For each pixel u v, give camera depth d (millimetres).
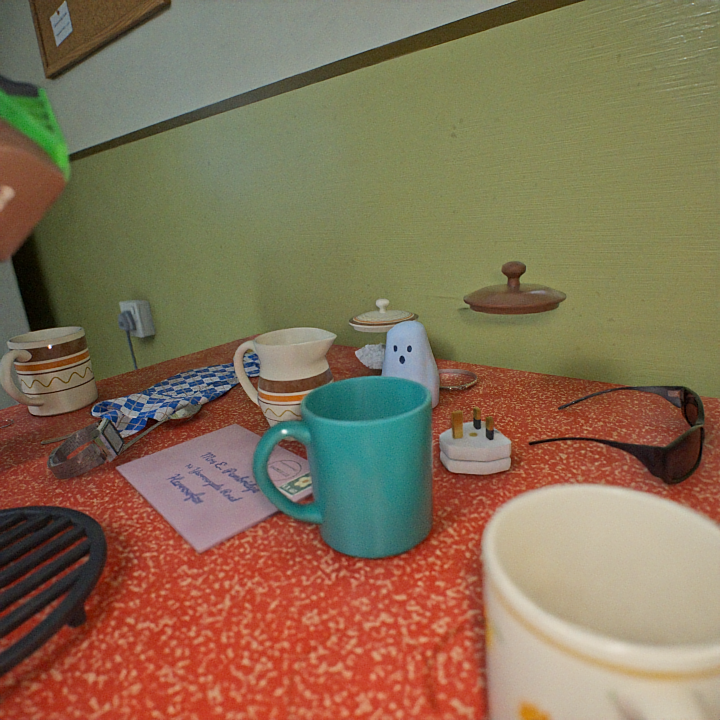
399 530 295
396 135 671
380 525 290
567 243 570
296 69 747
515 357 649
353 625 253
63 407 585
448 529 323
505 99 569
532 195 580
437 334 717
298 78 749
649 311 535
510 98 565
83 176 1274
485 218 624
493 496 355
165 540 335
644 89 483
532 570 200
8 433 543
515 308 400
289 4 722
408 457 284
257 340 472
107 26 1014
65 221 1418
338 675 226
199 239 1024
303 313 885
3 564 301
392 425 273
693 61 454
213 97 880
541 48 531
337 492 289
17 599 271
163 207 1077
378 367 626
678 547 178
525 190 583
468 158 616
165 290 1166
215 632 256
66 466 421
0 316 1476
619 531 193
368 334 801
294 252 857
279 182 834
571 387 545
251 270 944
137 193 1129
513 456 408
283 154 811
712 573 166
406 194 686
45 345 561
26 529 332
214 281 1030
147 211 1122
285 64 758
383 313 627
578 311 583
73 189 1331
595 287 563
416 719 203
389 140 680
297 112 769
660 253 513
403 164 676
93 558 293
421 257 699
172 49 916
